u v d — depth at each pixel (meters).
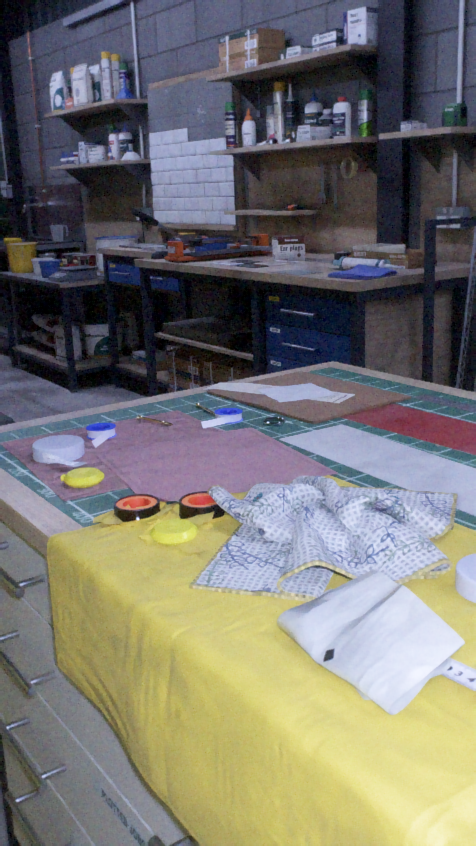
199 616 0.712
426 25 3.429
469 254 3.445
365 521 0.832
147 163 5.456
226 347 3.931
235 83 4.306
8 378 5.916
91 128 6.039
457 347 3.381
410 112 3.581
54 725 1.105
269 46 4.046
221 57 4.254
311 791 0.545
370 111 3.689
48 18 6.791
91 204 6.239
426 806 0.484
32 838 1.140
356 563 0.792
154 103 5.152
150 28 5.148
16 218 7.258
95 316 6.572
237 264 3.764
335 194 3.986
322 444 1.163
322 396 1.401
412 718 0.568
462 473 1.027
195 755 0.661
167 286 4.681
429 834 0.466
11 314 6.156
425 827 0.471
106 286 5.311
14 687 1.235
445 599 0.725
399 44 3.409
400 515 0.840
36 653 1.113
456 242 3.489
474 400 1.358
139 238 5.728
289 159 4.272
